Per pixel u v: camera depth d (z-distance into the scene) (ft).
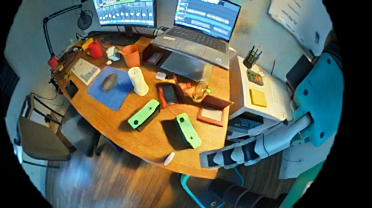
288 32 0.808
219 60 1.075
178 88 1.246
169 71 1.525
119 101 1.160
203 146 0.916
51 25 1.203
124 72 1.450
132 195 1.605
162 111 1.146
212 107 1.181
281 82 1.528
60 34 1.840
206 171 0.737
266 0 0.709
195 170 0.751
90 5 1.806
